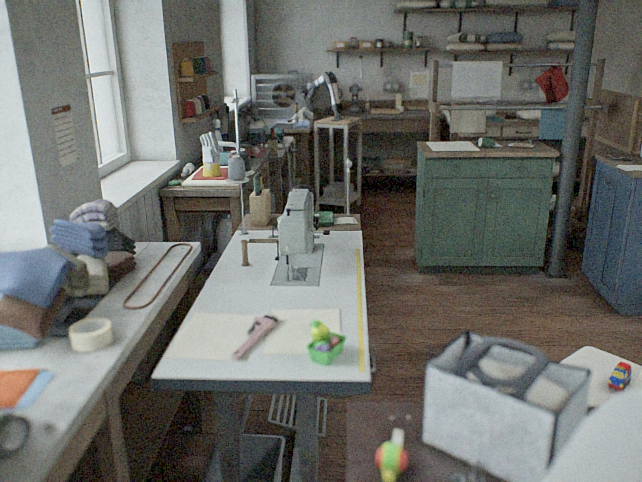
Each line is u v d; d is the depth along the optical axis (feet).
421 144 14.044
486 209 13.463
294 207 7.385
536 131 19.536
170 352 5.748
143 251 7.691
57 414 4.392
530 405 3.980
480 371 4.294
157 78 11.204
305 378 5.289
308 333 6.078
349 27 21.064
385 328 11.629
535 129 19.516
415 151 22.412
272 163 15.004
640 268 11.654
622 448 3.021
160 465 8.000
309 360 5.580
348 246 8.549
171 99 11.377
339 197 18.818
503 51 20.315
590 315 12.051
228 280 7.420
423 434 4.670
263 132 15.184
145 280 6.778
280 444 7.503
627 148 14.012
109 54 10.893
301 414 5.659
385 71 21.502
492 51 20.373
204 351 5.759
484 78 14.676
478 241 13.723
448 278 13.945
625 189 11.460
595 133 15.842
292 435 8.570
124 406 7.885
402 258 15.216
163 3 10.867
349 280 7.373
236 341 5.938
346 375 5.327
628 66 21.052
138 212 9.637
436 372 4.428
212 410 9.158
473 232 13.684
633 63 21.011
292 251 7.187
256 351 5.750
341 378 5.282
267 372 5.391
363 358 5.600
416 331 11.496
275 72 21.697
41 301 5.130
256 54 21.520
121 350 5.275
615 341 11.032
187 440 8.485
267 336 6.029
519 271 14.135
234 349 5.788
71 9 7.292
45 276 5.268
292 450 8.254
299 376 5.321
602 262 12.428
